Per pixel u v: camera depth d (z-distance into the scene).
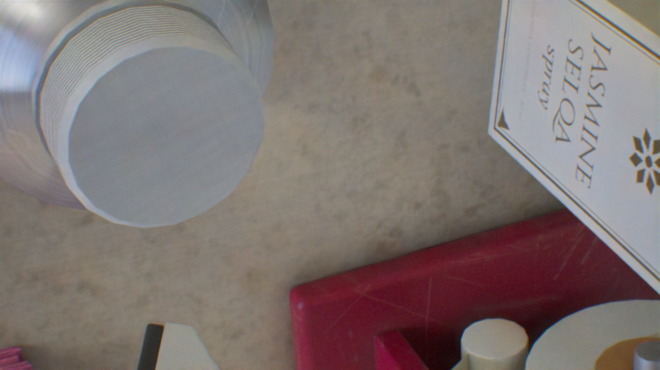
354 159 0.476
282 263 0.485
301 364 0.492
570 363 0.478
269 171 0.466
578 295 0.523
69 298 0.459
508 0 0.464
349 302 0.483
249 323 0.492
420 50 0.466
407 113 0.476
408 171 0.487
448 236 0.507
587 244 0.513
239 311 0.488
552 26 0.441
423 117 0.479
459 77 0.477
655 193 0.401
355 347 0.494
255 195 0.468
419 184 0.492
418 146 0.484
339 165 0.475
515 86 0.468
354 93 0.464
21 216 0.439
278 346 0.501
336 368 0.495
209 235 0.469
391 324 0.495
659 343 0.468
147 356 0.157
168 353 0.157
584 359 0.479
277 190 0.470
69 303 0.460
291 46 0.447
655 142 0.398
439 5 0.461
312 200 0.478
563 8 0.433
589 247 0.514
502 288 0.507
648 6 0.410
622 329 0.492
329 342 0.488
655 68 0.392
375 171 0.482
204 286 0.477
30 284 0.451
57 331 0.463
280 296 0.491
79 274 0.456
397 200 0.491
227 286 0.481
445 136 0.486
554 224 0.506
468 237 0.503
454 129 0.486
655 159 0.399
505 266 0.503
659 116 0.394
